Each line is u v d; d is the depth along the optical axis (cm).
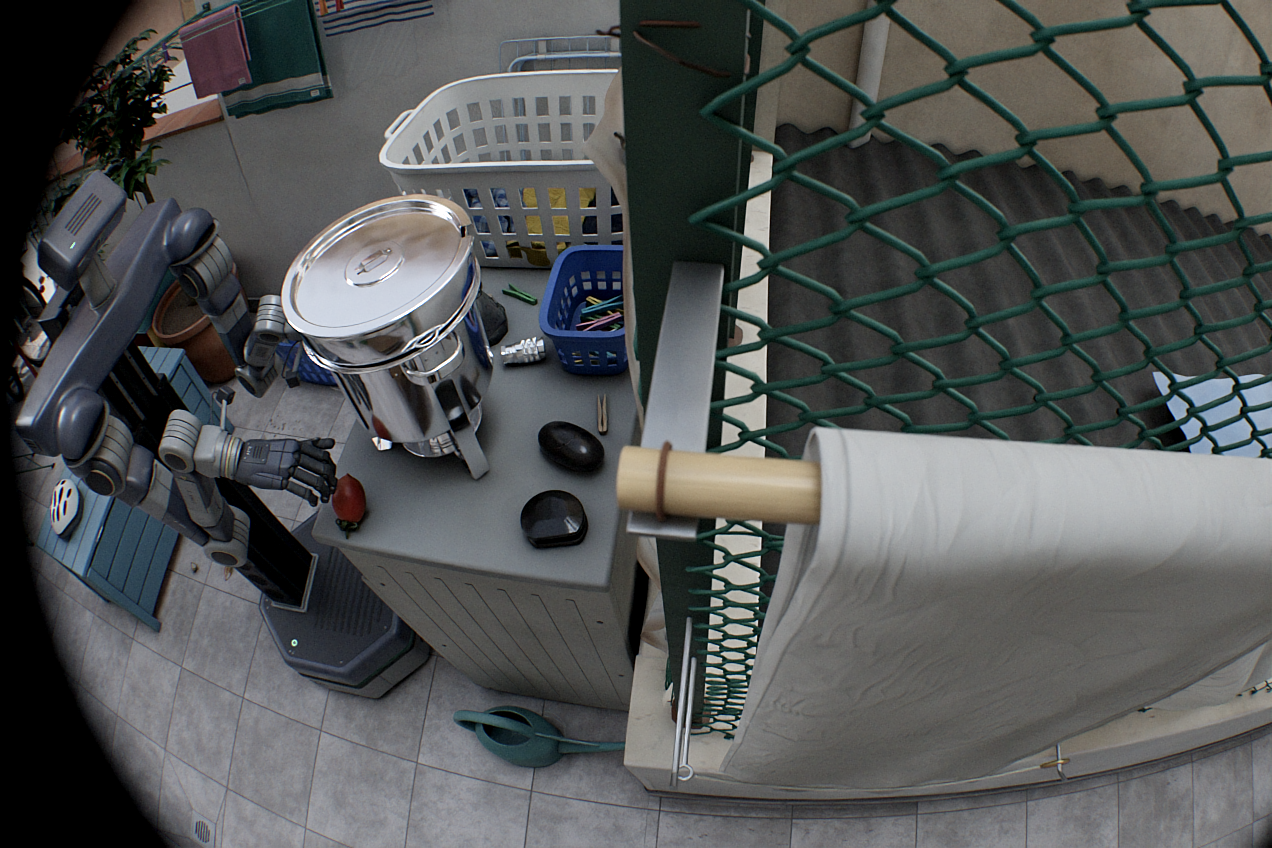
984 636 22.6
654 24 18.1
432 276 70.4
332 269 71.5
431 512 89.9
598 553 87.7
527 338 111.8
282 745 137.8
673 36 18.6
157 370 165.3
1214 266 238.6
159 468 71.8
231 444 69.2
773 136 200.9
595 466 93.5
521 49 159.7
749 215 183.4
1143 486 17.2
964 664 25.9
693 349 23.1
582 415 102.0
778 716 35.9
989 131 268.0
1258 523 16.6
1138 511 16.8
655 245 25.5
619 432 100.3
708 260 25.9
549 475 95.0
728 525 41.4
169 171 182.0
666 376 22.3
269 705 144.9
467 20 151.2
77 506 124.2
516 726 130.0
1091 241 21.6
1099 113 17.3
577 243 116.7
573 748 142.0
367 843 124.7
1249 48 192.3
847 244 217.1
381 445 96.3
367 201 202.1
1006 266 223.4
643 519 18.9
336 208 204.1
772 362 184.0
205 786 121.0
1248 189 255.5
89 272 58.5
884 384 181.7
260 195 197.1
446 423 82.6
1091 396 181.7
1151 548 16.8
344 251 73.7
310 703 148.4
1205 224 264.1
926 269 23.8
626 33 18.5
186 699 138.1
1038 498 16.9
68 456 53.1
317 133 178.0
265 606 141.8
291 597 137.6
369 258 71.0
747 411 139.4
